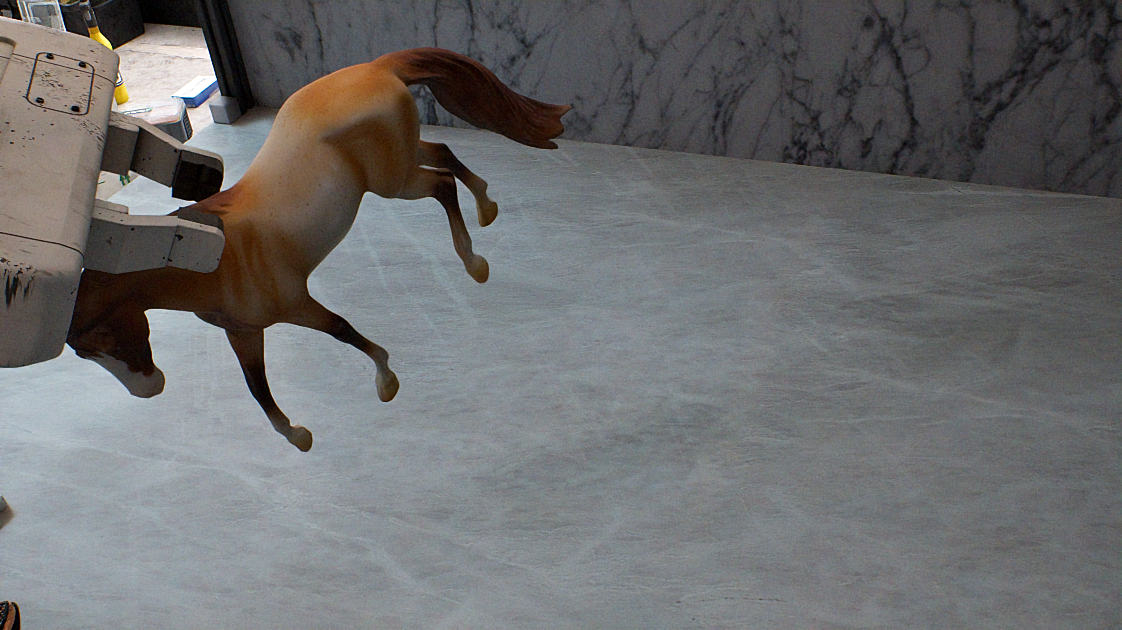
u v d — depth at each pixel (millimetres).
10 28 453
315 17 1386
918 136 1182
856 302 1031
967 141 1165
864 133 1203
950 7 1092
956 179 1195
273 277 448
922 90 1151
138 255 391
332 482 889
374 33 1367
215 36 1427
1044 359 943
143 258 393
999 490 824
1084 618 726
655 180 1252
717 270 1093
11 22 457
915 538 793
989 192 1172
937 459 856
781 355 976
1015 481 830
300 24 1401
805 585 766
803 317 1019
